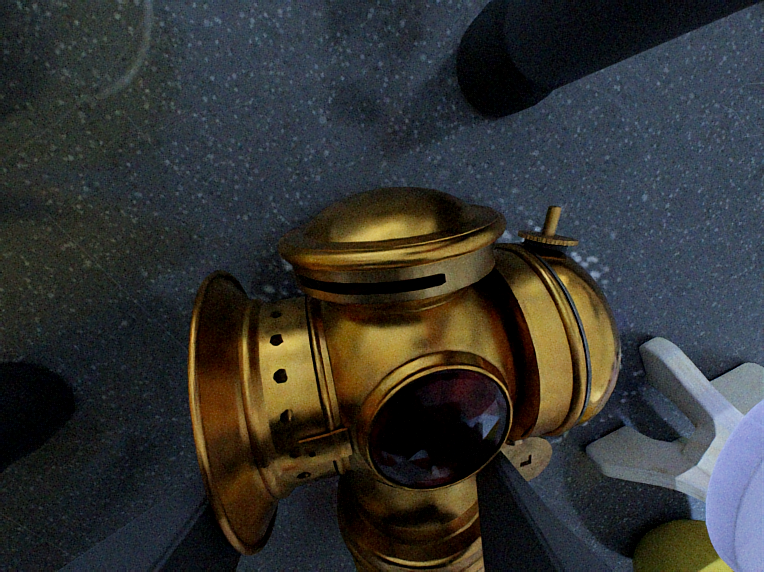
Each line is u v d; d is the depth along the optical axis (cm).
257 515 7.5
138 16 9.6
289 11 10.0
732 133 13.1
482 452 8.0
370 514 10.2
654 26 5.5
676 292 14.9
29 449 11.1
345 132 11.2
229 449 6.6
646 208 13.5
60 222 10.8
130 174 10.7
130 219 11.1
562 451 16.7
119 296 11.7
